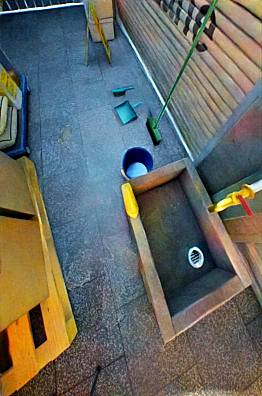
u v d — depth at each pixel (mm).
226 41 809
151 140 1586
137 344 903
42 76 1928
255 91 699
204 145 1240
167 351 896
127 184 762
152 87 1921
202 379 851
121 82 1960
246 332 954
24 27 2436
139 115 1728
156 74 1759
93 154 1473
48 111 1677
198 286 736
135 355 881
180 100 1408
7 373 742
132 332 926
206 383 844
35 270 837
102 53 2223
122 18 2435
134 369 855
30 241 884
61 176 1354
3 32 2339
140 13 1742
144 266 673
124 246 1140
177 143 1589
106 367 851
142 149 1284
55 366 840
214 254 834
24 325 813
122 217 1232
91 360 860
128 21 2226
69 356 862
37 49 2183
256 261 990
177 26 1169
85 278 1036
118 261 1094
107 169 1412
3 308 581
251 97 725
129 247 1139
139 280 1050
